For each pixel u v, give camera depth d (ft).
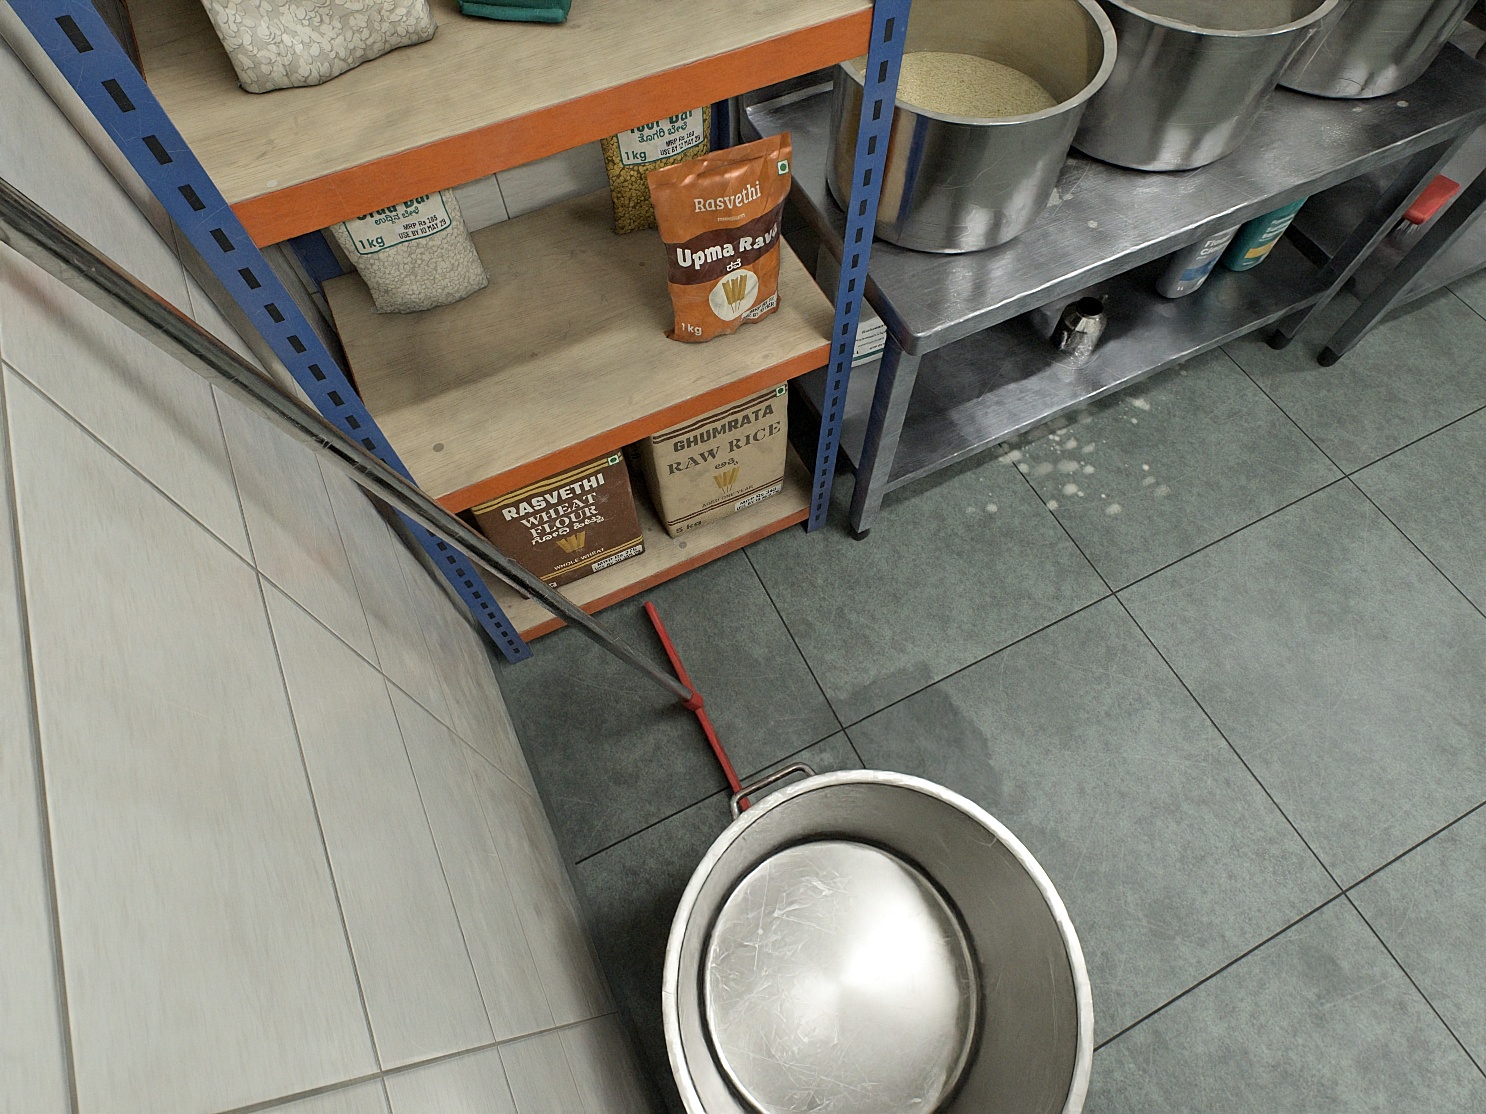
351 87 2.172
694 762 4.452
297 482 2.278
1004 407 4.790
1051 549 5.028
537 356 3.538
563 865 3.874
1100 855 4.221
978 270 3.500
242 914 1.110
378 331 3.609
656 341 3.572
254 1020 1.035
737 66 2.286
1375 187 5.611
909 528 5.101
